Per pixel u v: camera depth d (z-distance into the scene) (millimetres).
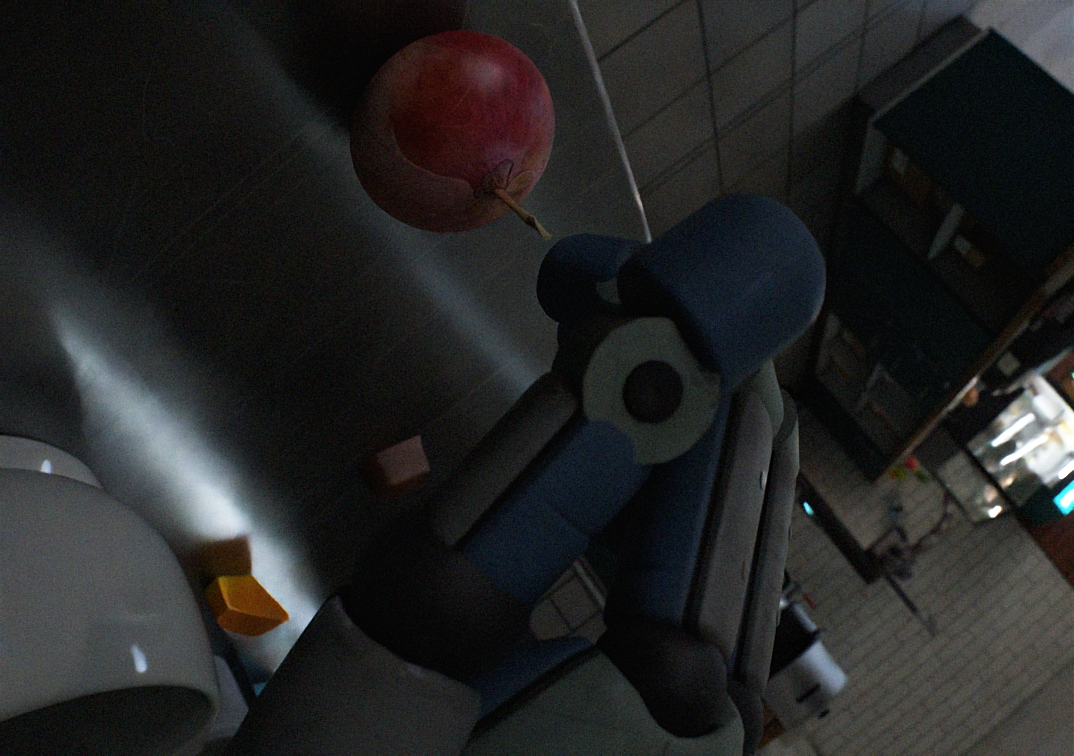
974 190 2177
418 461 321
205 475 251
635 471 71
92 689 140
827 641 5232
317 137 171
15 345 158
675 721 67
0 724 198
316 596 406
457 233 234
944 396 3231
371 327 245
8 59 111
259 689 454
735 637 77
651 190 2098
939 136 2254
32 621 135
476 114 151
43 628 136
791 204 2773
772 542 93
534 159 166
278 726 65
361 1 149
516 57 157
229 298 194
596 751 64
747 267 70
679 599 72
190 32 131
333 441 287
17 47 111
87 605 147
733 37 1743
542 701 67
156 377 199
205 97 144
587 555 1856
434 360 287
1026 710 4625
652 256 73
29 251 143
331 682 65
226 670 385
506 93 153
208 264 181
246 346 214
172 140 147
